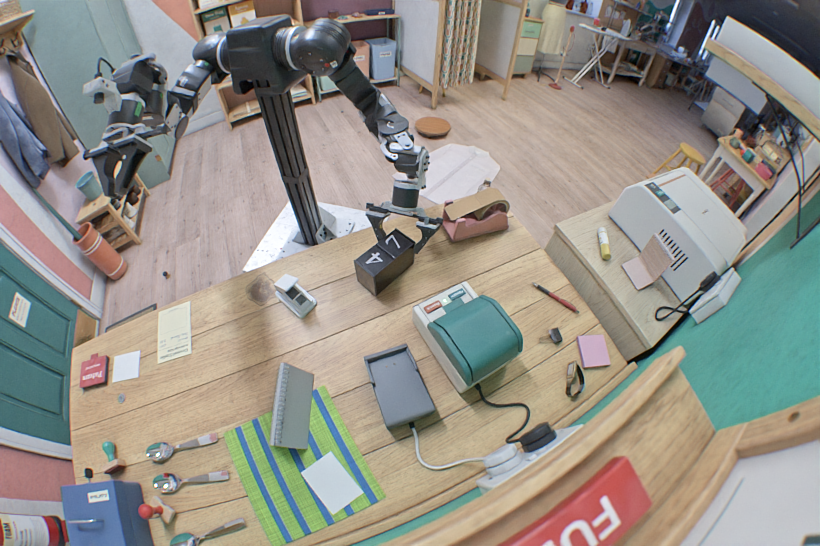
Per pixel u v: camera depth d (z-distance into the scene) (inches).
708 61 198.44
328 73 20.66
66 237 46.77
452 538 3.61
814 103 5.14
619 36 108.60
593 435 4.42
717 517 2.48
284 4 77.23
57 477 24.12
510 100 112.86
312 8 83.47
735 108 102.09
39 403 27.58
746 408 4.81
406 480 18.88
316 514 17.14
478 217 29.75
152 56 11.63
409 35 94.48
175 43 69.52
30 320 31.24
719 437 4.08
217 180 80.77
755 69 7.32
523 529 3.78
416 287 27.62
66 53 34.88
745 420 4.46
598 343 24.23
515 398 22.20
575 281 29.70
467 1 70.68
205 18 65.41
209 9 59.90
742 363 7.00
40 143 33.02
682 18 137.02
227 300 26.36
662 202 23.42
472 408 21.83
